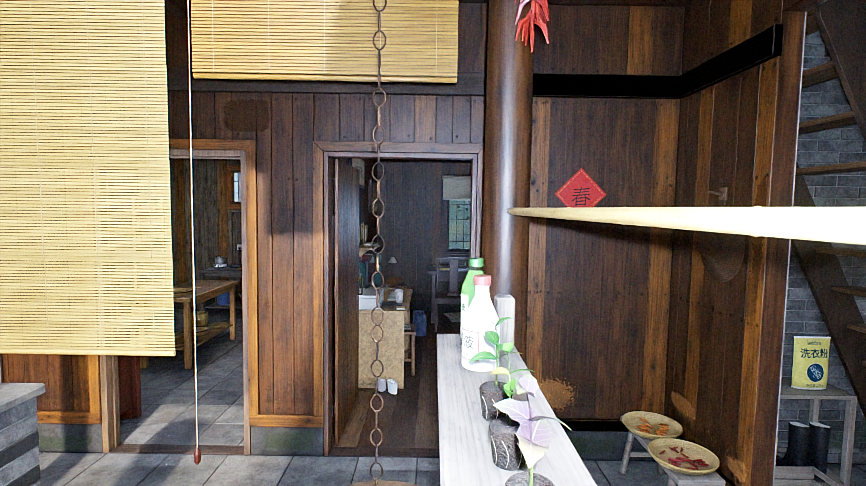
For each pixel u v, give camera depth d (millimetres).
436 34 1793
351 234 3804
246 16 1788
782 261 2270
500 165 1761
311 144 3100
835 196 3125
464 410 699
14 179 1841
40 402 3222
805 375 2921
